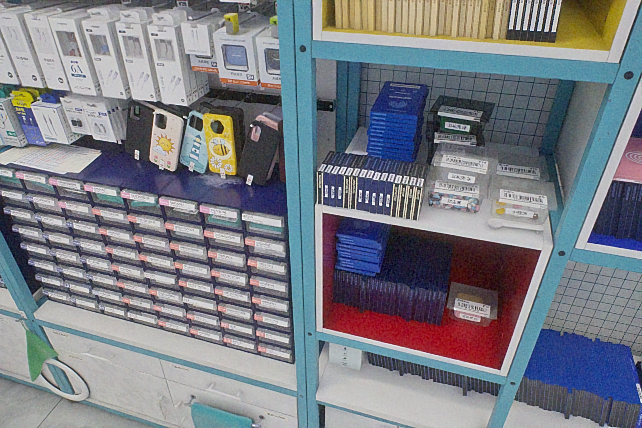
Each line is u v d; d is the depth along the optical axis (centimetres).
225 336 147.7
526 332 100.2
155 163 129.6
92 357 161.4
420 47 75.1
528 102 114.7
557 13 68.8
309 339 123.9
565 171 102.5
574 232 84.2
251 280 126.8
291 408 146.5
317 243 104.7
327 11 79.4
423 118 120.0
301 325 121.7
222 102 137.2
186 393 161.7
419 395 135.1
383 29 77.4
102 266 143.9
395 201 92.9
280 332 137.3
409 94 111.1
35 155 138.6
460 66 74.6
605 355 132.4
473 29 73.1
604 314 144.8
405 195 91.6
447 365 113.3
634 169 82.2
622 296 139.5
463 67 74.6
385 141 106.4
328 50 79.7
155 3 123.9
